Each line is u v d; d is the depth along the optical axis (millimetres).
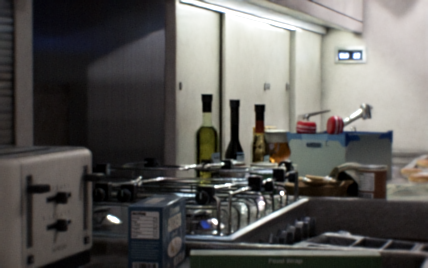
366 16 4943
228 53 3404
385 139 3642
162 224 1773
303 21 4464
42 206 1650
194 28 3122
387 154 3657
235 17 3481
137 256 1783
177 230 1886
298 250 1921
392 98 4926
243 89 3595
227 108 3403
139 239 1781
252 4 3616
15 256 1574
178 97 2908
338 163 3445
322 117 5021
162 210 1772
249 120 3681
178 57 2902
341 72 4987
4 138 1994
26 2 2052
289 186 2901
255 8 3657
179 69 2990
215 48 3339
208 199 2023
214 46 3328
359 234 2763
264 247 1940
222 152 3392
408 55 4897
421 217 2717
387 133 3650
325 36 5001
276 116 4187
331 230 2783
